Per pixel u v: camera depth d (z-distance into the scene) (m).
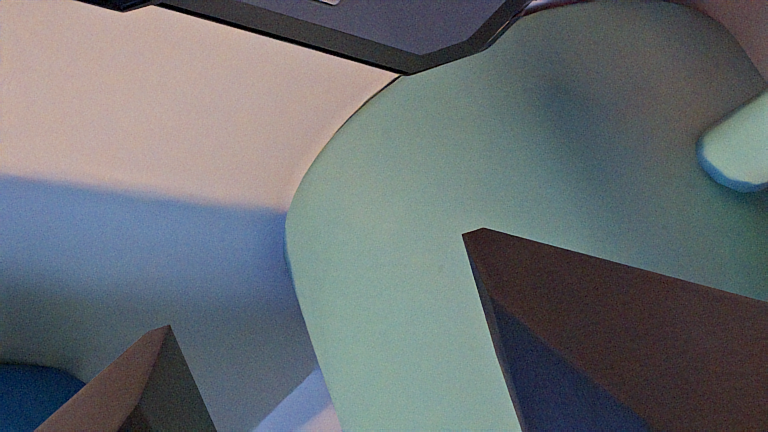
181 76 0.256
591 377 0.059
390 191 0.270
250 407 0.375
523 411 0.079
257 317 0.337
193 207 0.291
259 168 0.288
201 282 0.316
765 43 0.318
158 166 0.275
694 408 0.052
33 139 0.255
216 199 0.292
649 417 0.053
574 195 0.251
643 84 0.265
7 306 0.296
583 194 0.251
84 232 0.284
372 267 0.270
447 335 0.253
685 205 0.249
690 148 0.257
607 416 0.059
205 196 0.289
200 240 0.302
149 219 0.289
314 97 0.275
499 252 0.084
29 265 0.287
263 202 0.299
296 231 0.296
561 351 0.063
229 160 0.282
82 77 0.247
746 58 0.295
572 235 0.248
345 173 0.279
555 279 0.074
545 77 0.265
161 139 0.269
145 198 0.282
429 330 0.256
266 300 0.332
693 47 0.278
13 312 0.299
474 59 0.271
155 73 0.253
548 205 0.252
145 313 0.318
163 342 0.088
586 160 0.255
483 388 0.245
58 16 0.232
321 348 0.291
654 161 0.254
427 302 0.257
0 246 0.278
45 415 0.305
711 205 0.250
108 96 0.253
